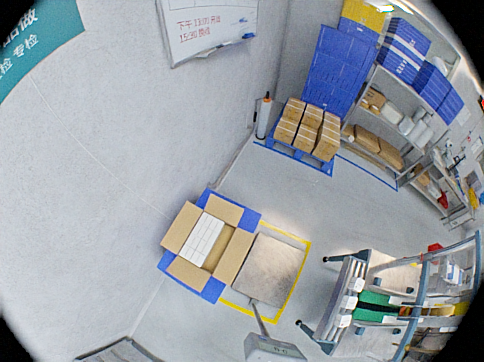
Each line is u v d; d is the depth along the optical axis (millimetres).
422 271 302
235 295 1027
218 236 790
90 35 143
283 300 930
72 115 218
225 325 896
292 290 1025
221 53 618
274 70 1571
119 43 224
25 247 127
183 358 701
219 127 1004
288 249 1129
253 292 975
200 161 970
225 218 784
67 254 282
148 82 385
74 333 228
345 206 1367
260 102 1631
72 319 249
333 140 1278
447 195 1054
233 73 821
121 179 458
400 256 1004
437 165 772
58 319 173
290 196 1440
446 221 1014
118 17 166
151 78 386
